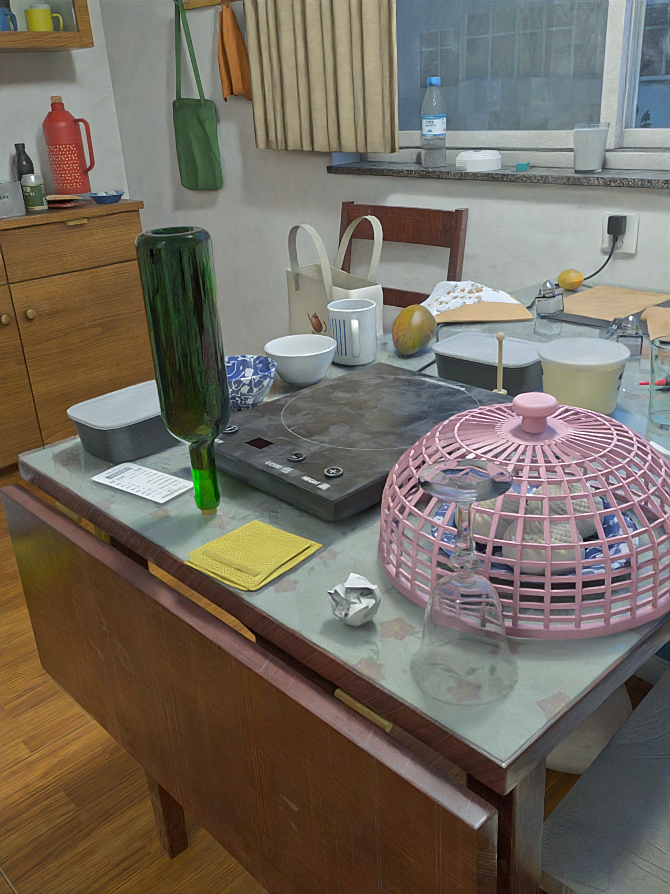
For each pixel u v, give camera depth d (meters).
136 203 2.841
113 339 2.925
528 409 0.754
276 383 1.343
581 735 1.475
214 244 2.956
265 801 0.802
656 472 0.743
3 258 2.595
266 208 2.685
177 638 0.835
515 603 0.691
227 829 0.894
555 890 0.833
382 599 0.767
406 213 2.214
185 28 2.624
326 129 2.238
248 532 0.870
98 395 2.940
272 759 0.763
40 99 2.952
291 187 2.566
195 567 0.821
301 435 1.007
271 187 2.635
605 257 1.874
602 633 0.693
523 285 2.057
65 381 2.840
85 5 2.701
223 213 2.861
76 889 1.364
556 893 0.834
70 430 2.900
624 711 1.518
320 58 2.172
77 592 1.010
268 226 2.706
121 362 2.970
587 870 0.835
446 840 0.598
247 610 0.776
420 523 0.734
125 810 1.506
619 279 1.866
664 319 1.468
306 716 0.691
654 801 0.909
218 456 0.998
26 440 2.797
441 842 0.603
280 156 2.559
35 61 2.909
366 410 1.072
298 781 0.738
